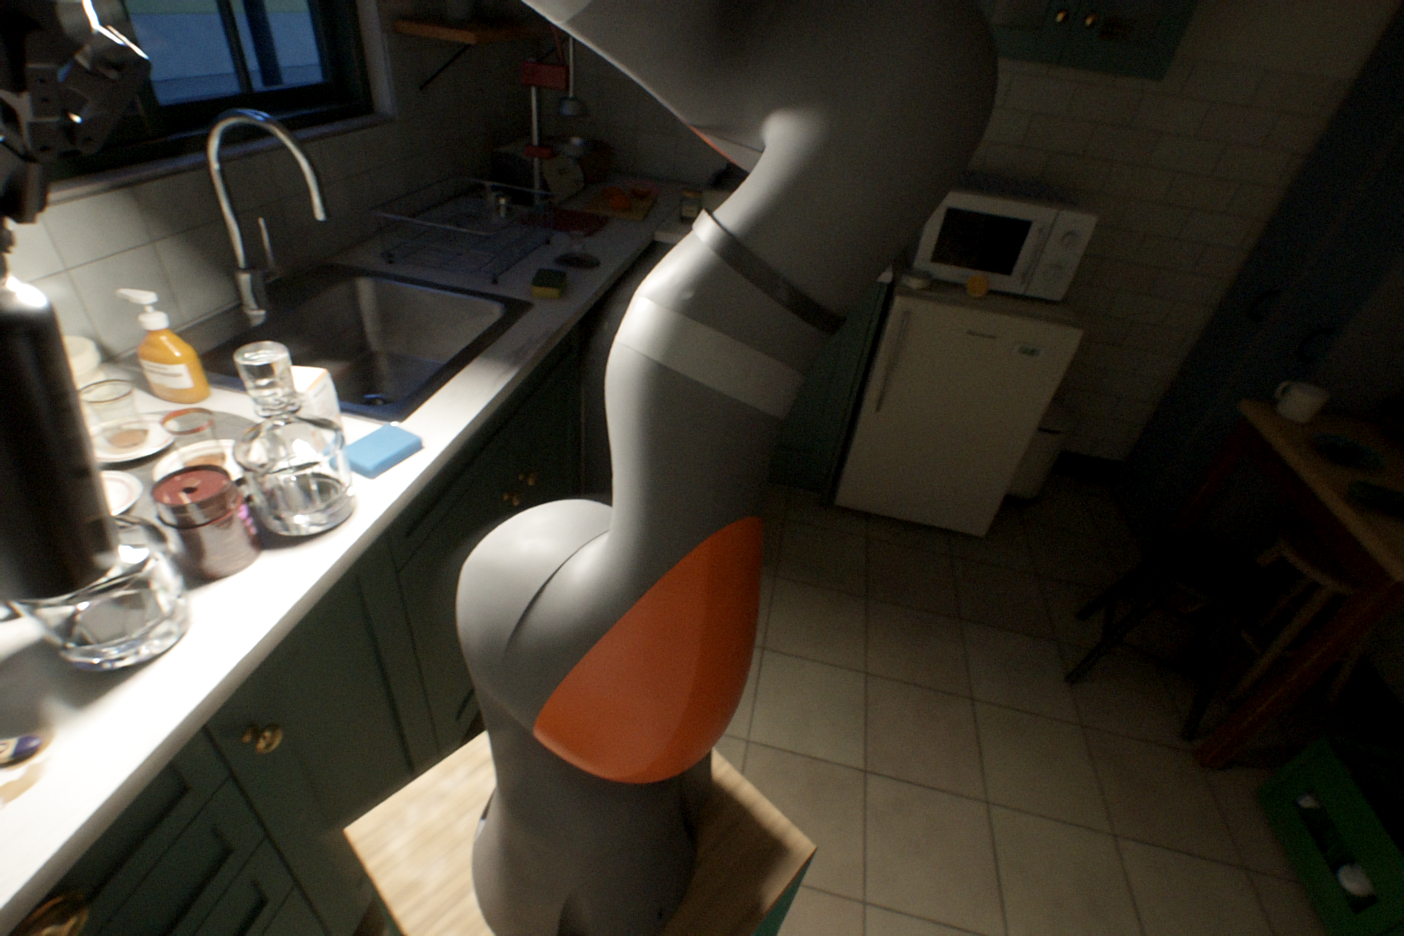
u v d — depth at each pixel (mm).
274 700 811
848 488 2356
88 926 611
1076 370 2561
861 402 2227
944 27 348
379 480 919
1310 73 1929
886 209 381
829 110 365
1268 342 2021
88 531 427
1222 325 2260
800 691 1798
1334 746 1554
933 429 2155
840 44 364
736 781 794
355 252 1566
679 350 412
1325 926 1445
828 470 2366
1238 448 1887
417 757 1224
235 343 1184
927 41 347
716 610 420
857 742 1694
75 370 926
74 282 1008
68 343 955
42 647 659
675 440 415
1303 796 1585
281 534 817
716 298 404
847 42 362
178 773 685
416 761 1223
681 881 675
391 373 1471
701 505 417
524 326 1353
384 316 1500
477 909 658
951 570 2261
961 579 2230
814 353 445
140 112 1121
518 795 553
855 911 1378
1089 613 2108
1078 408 2646
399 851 692
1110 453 2727
